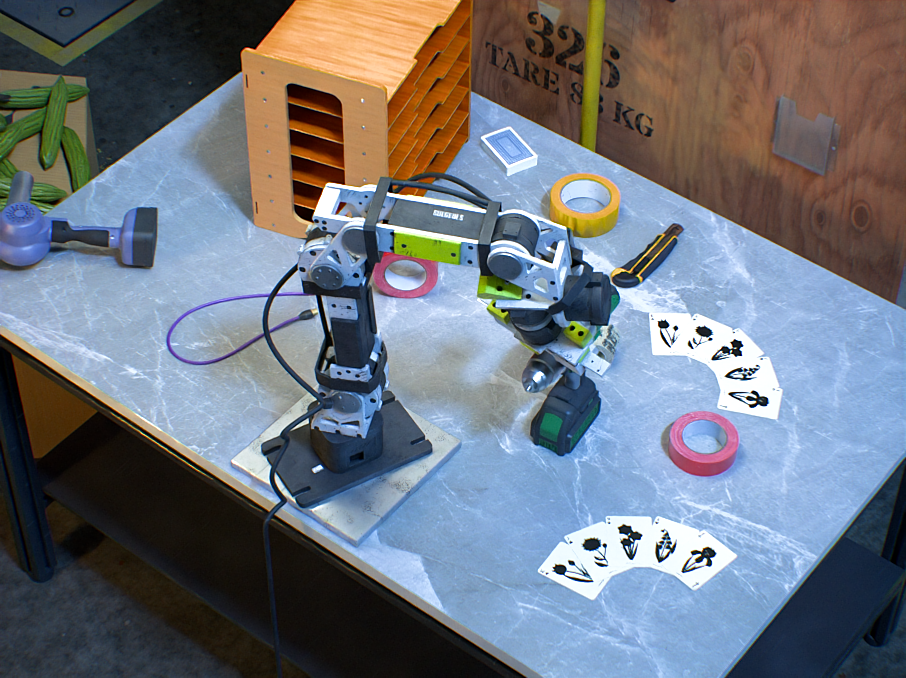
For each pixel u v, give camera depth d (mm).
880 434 2834
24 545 3474
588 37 3210
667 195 3190
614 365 2925
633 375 2911
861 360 2937
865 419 2854
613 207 3111
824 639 3170
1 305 3002
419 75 2972
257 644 3442
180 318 2979
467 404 2868
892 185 3101
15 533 3452
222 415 2849
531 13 3378
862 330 2981
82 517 3342
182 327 2972
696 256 3091
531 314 2478
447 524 2713
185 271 3057
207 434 2823
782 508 2736
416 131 3036
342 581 3247
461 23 3064
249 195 3181
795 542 2694
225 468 2779
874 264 3225
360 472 2744
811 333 2975
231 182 3203
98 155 4353
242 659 3419
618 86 3353
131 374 2903
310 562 3274
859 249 3226
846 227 3216
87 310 2996
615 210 3110
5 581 3530
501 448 2810
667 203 3177
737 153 3272
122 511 3345
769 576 2653
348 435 2701
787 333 2975
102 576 3541
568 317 2464
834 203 3202
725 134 3264
